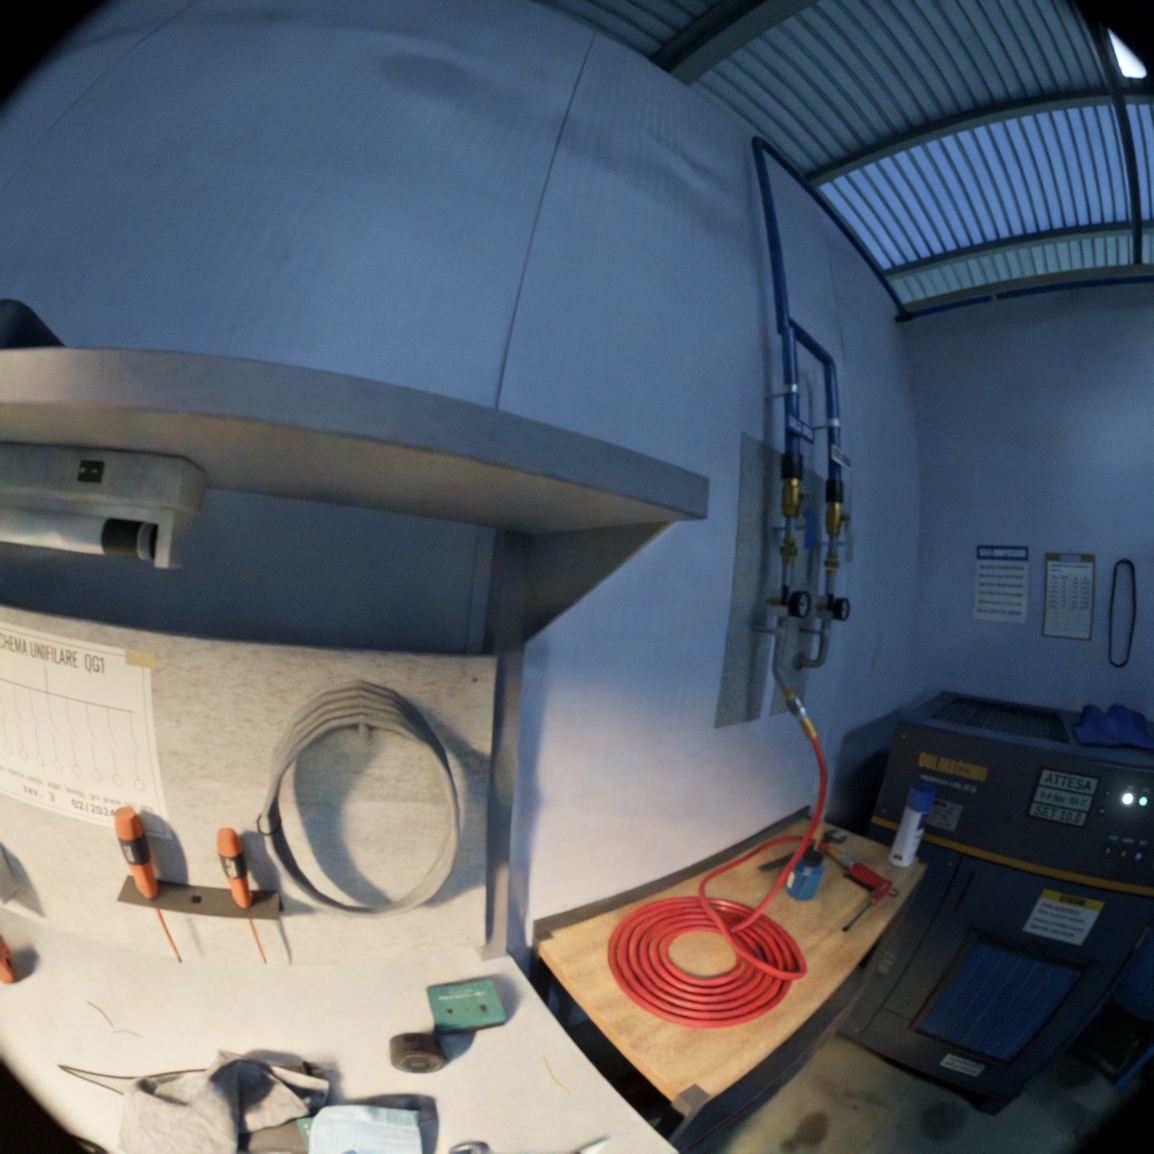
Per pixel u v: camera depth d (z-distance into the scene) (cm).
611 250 59.2
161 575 31.0
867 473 112.2
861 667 114.4
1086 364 75.1
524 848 55.6
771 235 75.4
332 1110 14.6
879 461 118.8
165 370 11.3
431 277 44.7
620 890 66.3
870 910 56.7
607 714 62.4
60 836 16.5
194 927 25.1
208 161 23.7
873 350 121.9
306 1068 18.8
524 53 45.0
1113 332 59.4
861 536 109.4
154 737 26.2
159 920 21.0
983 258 356.3
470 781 45.1
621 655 63.2
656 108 64.4
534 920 56.1
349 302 39.8
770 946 51.7
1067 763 50.3
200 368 12.3
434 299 45.4
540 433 21.4
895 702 140.3
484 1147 16.2
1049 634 95.8
